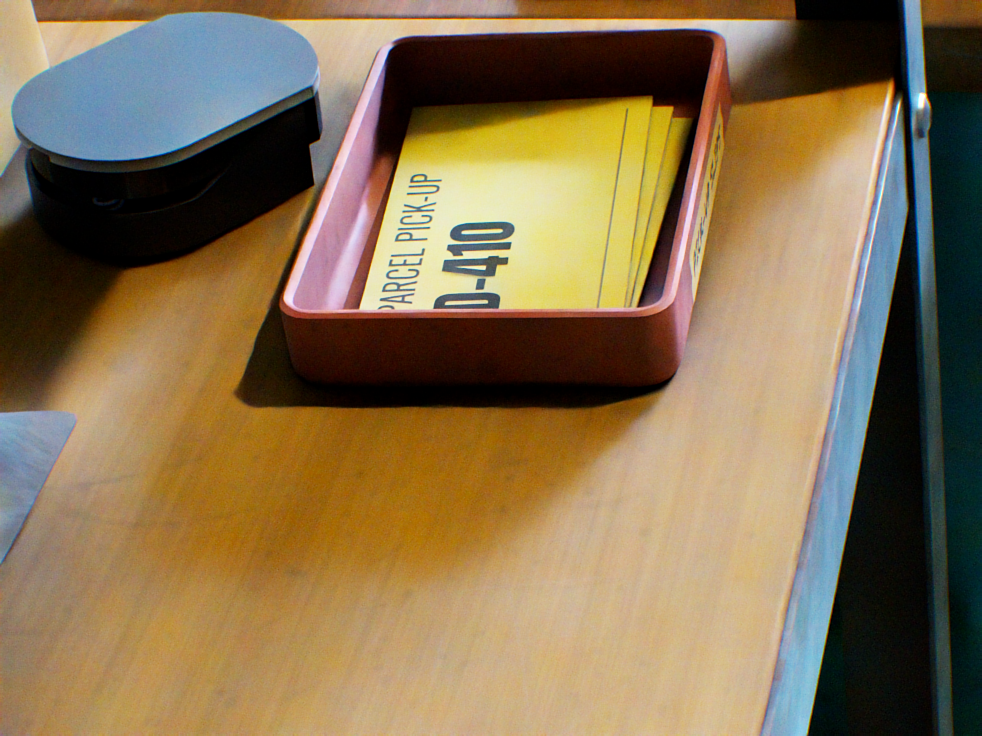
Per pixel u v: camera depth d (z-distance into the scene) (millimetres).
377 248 678
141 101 705
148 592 598
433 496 611
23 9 749
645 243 669
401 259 673
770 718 548
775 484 599
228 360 662
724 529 589
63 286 697
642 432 619
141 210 691
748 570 578
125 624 590
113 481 630
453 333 629
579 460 614
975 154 854
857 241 667
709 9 845
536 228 676
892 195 711
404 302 658
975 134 850
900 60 738
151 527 615
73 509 624
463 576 589
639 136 703
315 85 707
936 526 825
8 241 717
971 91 836
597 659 563
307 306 653
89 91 712
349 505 612
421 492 613
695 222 653
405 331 631
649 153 698
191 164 690
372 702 561
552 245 669
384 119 722
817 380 626
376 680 566
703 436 615
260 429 639
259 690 568
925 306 776
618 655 563
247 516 614
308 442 633
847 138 704
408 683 564
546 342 626
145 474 631
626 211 676
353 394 645
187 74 714
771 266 664
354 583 591
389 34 776
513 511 603
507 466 616
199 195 694
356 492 616
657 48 717
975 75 832
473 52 727
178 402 651
